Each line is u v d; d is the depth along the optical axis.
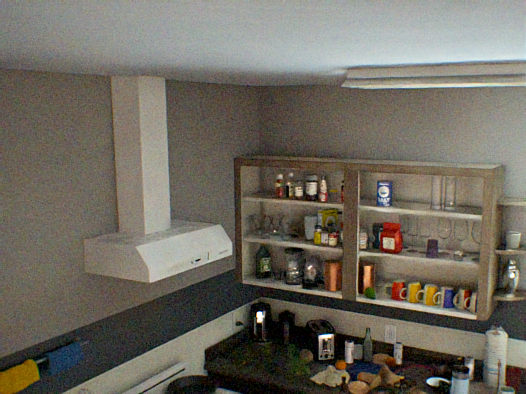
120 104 2.793
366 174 3.620
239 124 3.737
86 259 2.753
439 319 3.554
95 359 2.871
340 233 3.515
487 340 3.280
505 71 2.077
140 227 2.854
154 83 2.814
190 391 3.226
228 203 3.707
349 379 3.407
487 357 3.290
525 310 3.314
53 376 2.665
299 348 3.857
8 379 2.387
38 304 2.565
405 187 3.519
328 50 1.650
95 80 2.728
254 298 4.062
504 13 1.031
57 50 1.656
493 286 3.229
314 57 1.860
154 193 2.877
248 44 1.506
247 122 3.811
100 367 2.903
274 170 3.916
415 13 1.032
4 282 2.415
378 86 2.326
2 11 1.015
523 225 3.249
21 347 2.510
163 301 3.260
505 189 3.263
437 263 3.226
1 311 2.415
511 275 3.193
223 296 3.745
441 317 3.547
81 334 2.783
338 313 3.860
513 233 3.225
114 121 2.827
